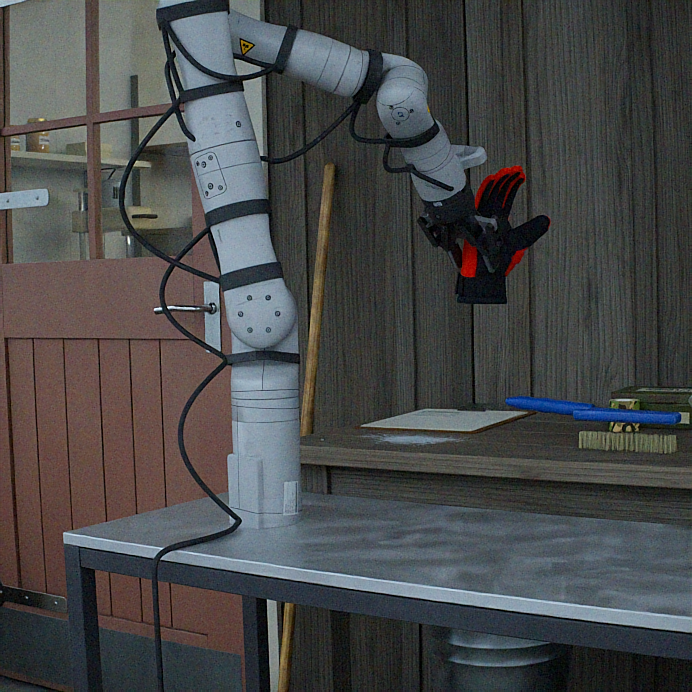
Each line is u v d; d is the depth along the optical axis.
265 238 1.586
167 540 1.540
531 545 1.462
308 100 2.542
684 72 2.120
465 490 1.817
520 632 1.230
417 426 2.075
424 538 1.521
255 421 1.604
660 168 2.158
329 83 1.640
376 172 2.468
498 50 2.308
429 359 2.433
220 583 1.449
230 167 1.570
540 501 1.754
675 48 2.125
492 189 1.871
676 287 2.158
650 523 1.561
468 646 1.944
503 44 2.294
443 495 1.837
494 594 1.244
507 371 2.345
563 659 1.985
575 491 1.724
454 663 1.967
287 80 2.558
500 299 1.900
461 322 2.390
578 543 1.463
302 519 1.660
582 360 2.262
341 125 2.504
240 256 1.578
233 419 1.630
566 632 1.201
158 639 1.463
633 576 1.293
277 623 2.646
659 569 1.318
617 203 2.205
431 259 2.415
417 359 2.447
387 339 2.480
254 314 1.579
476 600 1.254
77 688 1.604
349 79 1.634
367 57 1.647
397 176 2.435
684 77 2.121
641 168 2.169
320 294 2.461
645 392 2.004
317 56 1.619
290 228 2.578
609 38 2.189
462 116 2.358
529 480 1.761
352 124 1.697
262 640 1.918
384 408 2.495
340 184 2.514
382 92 1.643
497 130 2.321
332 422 2.564
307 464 1.952
